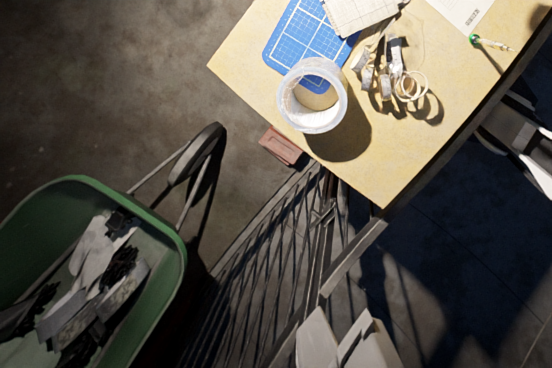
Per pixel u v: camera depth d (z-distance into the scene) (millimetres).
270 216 1216
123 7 1370
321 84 427
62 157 1358
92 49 1367
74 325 916
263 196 1344
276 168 1347
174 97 1358
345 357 126
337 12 408
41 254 937
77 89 1364
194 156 1052
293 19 429
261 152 1349
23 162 1360
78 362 936
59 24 1371
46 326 908
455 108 428
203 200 1347
